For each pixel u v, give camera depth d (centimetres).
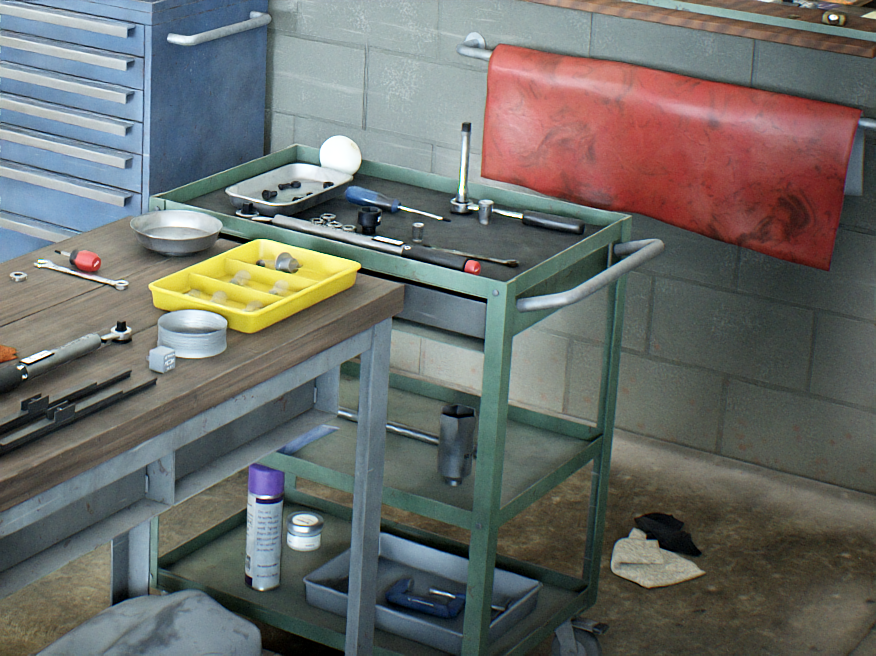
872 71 437.3
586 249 348.9
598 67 466.3
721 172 448.5
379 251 345.6
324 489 456.4
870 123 428.9
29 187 521.8
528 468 361.1
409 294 342.0
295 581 383.1
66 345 295.5
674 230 472.2
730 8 462.1
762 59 452.5
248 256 338.7
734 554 424.8
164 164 502.0
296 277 325.5
